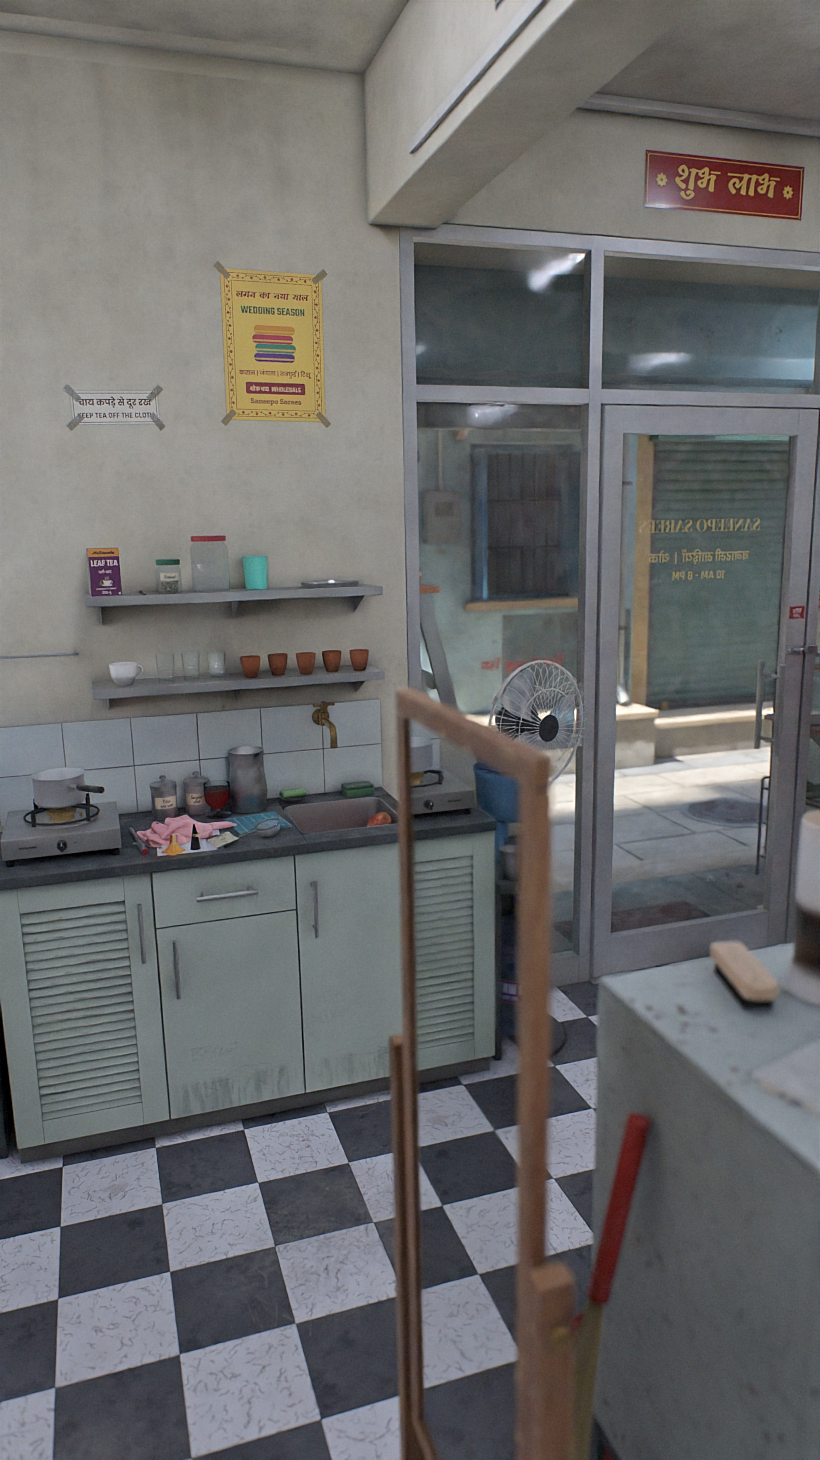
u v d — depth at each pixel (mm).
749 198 3313
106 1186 2621
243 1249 2383
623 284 3928
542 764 927
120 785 3033
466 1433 1324
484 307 3726
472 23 2110
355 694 3220
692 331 4013
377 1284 2265
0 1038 2806
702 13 2549
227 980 2757
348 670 3076
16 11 2475
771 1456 1131
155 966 2684
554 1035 3290
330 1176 2644
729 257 3338
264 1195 2574
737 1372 1183
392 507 3138
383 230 2964
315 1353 2080
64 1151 2752
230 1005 2775
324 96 2840
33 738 2926
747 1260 1144
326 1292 2245
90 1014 2656
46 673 2908
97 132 2679
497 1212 1136
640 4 1719
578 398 3266
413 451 3126
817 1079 1165
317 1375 2026
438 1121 1328
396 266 2996
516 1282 1096
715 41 2701
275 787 3189
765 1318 1119
